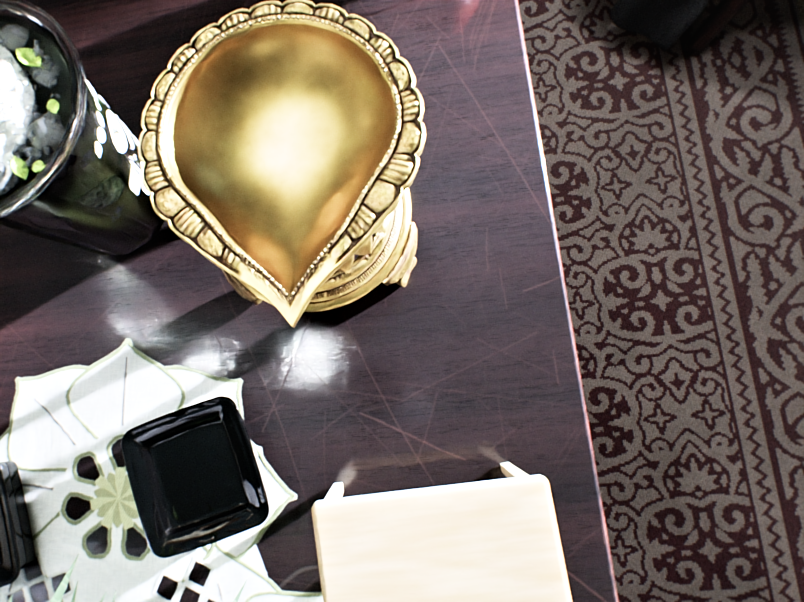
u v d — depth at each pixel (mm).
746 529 778
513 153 300
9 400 322
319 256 179
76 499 308
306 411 296
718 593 772
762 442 791
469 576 214
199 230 186
